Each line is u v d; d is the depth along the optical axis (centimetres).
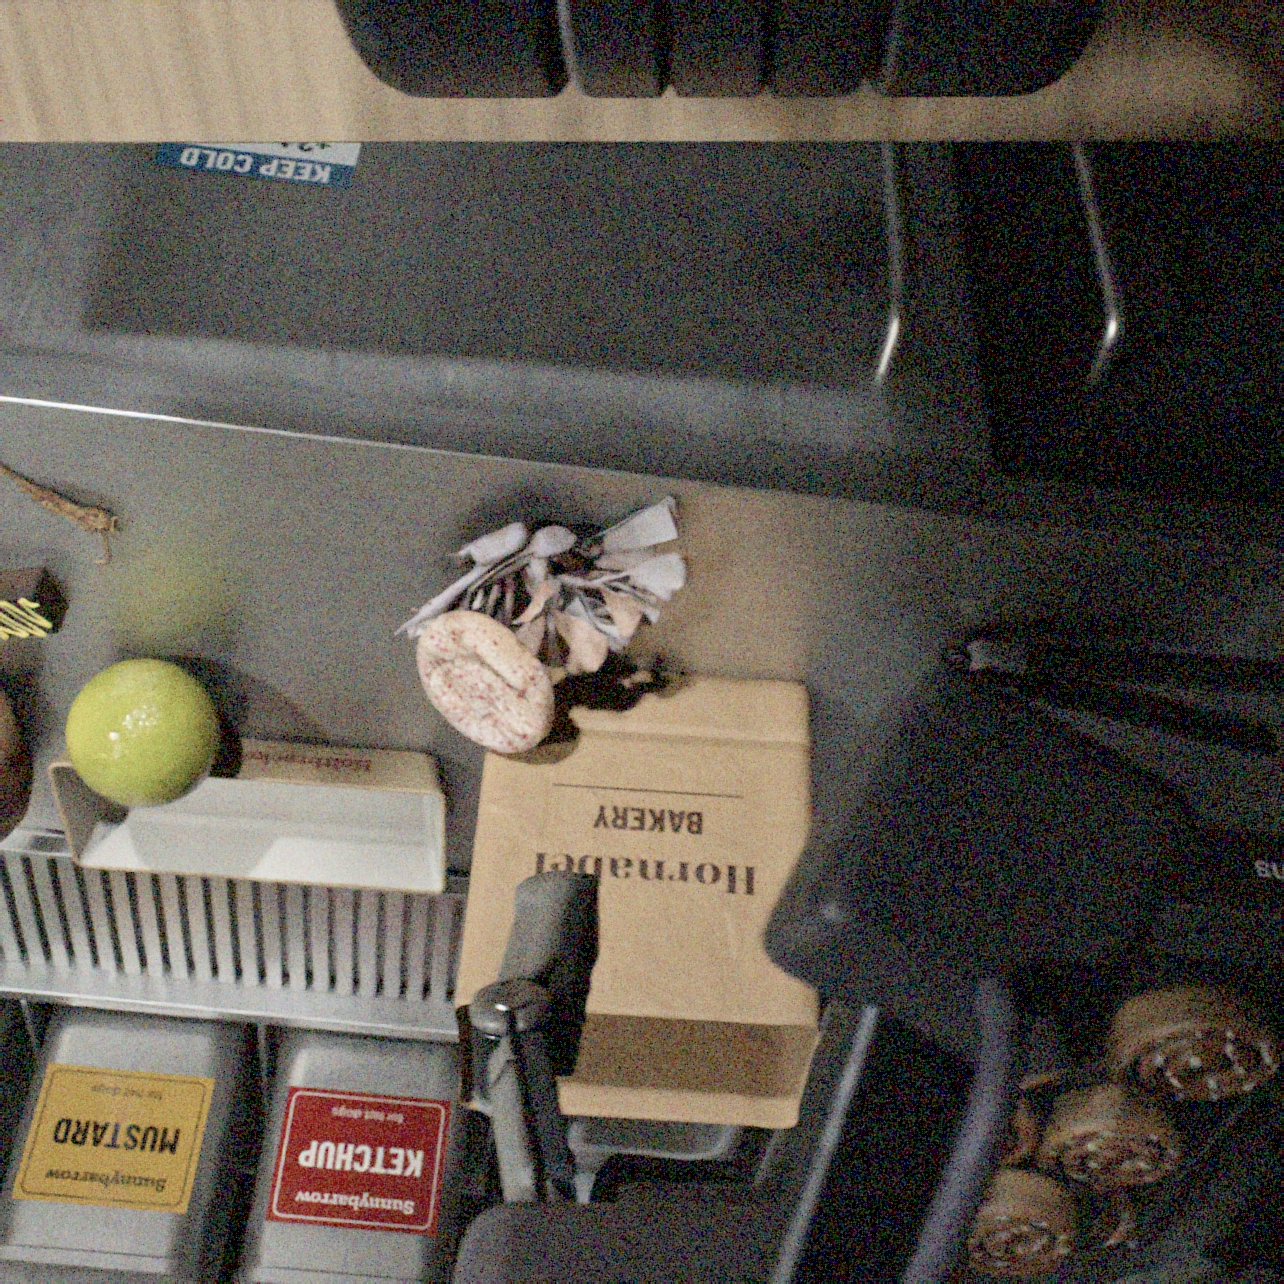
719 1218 19.9
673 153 98.6
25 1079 117.2
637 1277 19.0
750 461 81.0
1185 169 104.2
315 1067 110.8
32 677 91.7
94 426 78.5
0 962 110.1
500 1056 24.8
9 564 85.4
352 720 93.4
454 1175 108.3
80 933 107.4
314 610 87.0
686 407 85.1
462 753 95.1
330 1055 111.5
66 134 67.6
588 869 81.5
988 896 13.1
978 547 82.0
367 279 88.2
